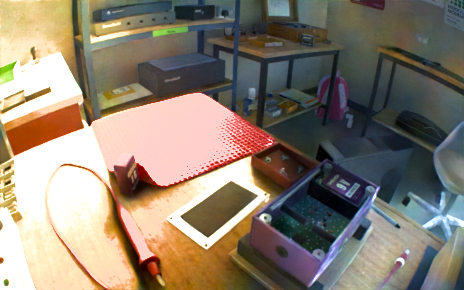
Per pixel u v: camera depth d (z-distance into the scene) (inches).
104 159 14.88
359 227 9.83
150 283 8.59
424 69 60.69
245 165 15.02
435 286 5.88
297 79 110.48
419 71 63.37
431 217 55.26
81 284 7.95
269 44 64.03
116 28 43.83
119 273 8.76
